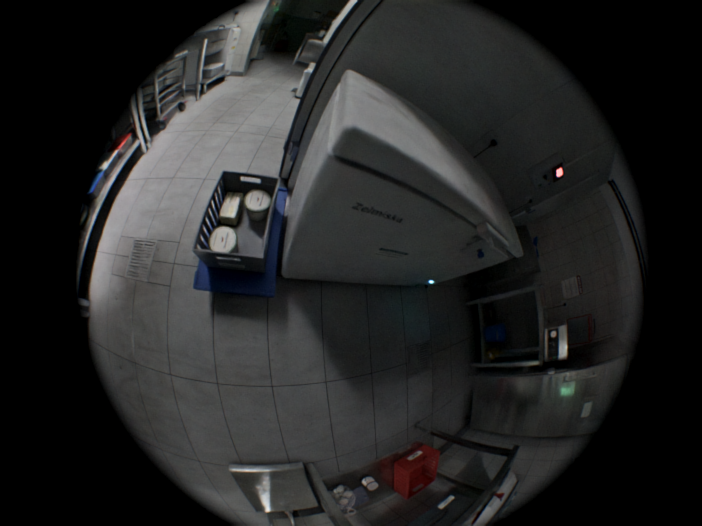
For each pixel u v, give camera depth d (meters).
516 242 0.612
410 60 0.320
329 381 0.832
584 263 0.784
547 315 1.161
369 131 0.191
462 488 0.360
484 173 0.702
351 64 0.349
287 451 0.539
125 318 0.262
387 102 0.302
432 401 1.131
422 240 0.523
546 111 0.282
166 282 0.505
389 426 0.887
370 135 0.191
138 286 0.374
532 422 0.571
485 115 0.498
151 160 0.438
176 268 0.558
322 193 0.300
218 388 0.516
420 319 1.302
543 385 0.659
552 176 0.638
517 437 0.634
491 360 1.574
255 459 0.419
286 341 0.794
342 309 1.009
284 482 0.370
